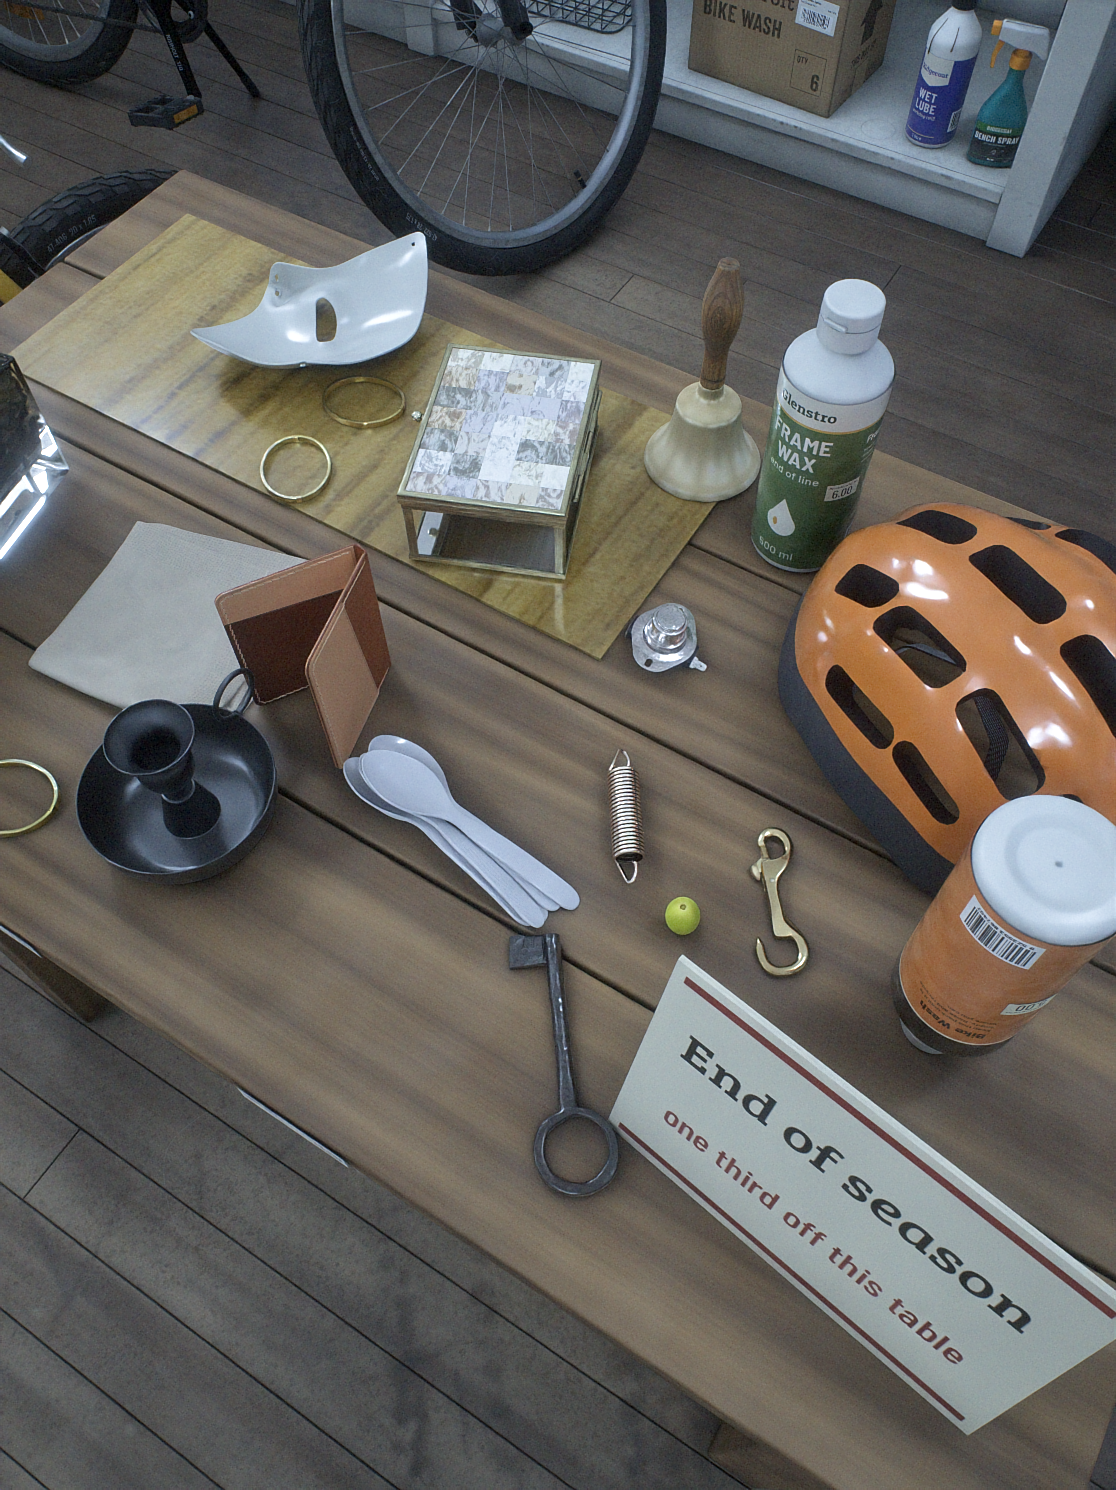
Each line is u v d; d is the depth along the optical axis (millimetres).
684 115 2263
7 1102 1331
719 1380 543
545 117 2341
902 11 2348
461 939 658
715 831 692
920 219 2159
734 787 707
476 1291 1224
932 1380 527
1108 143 2277
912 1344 523
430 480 750
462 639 770
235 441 859
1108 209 2169
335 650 653
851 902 667
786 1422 534
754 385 1933
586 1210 582
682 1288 563
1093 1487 1129
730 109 2190
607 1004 637
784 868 671
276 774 679
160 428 867
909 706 610
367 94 2390
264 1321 1211
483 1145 599
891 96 2191
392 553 802
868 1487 521
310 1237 1253
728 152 2271
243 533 817
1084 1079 614
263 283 953
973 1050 563
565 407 783
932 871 649
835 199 2192
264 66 2447
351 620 668
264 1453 1150
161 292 948
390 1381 1181
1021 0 2301
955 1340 501
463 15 1875
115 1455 1150
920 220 2157
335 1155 604
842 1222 513
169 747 664
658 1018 528
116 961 653
